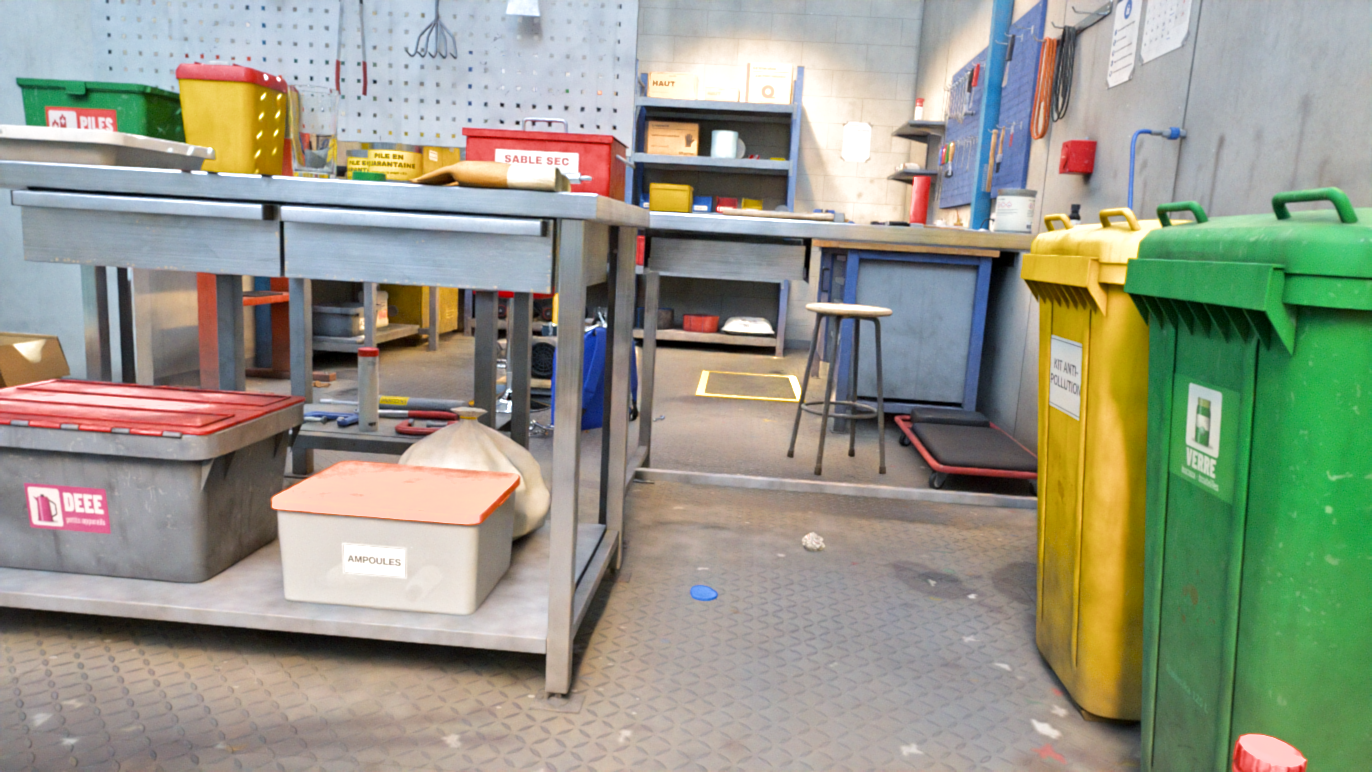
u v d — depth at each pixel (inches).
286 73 81.68
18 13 142.99
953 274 156.17
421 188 55.59
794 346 284.67
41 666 63.48
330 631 62.29
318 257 57.98
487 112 80.99
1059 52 132.31
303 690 62.34
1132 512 59.27
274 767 53.46
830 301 202.45
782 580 88.03
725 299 283.83
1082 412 61.77
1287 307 37.28
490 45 80.00
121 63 82.60
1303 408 37.53
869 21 267.21
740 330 261.54
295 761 54.17
